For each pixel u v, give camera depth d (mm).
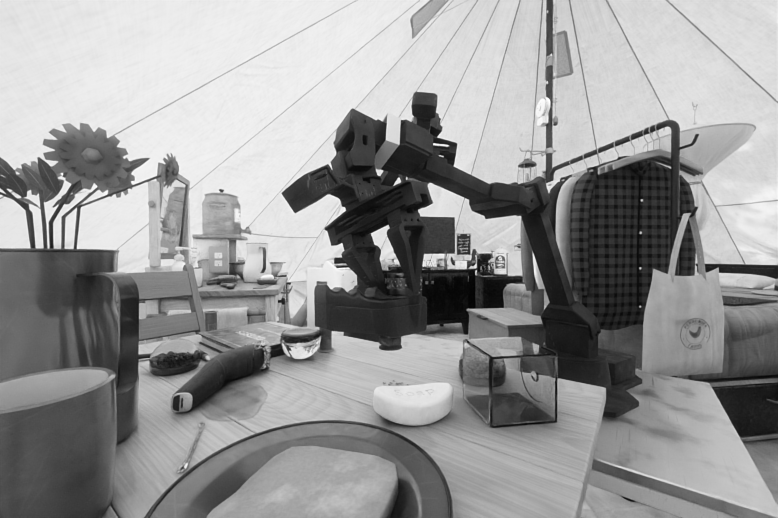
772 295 2039
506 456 301
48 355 281
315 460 267
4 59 524
